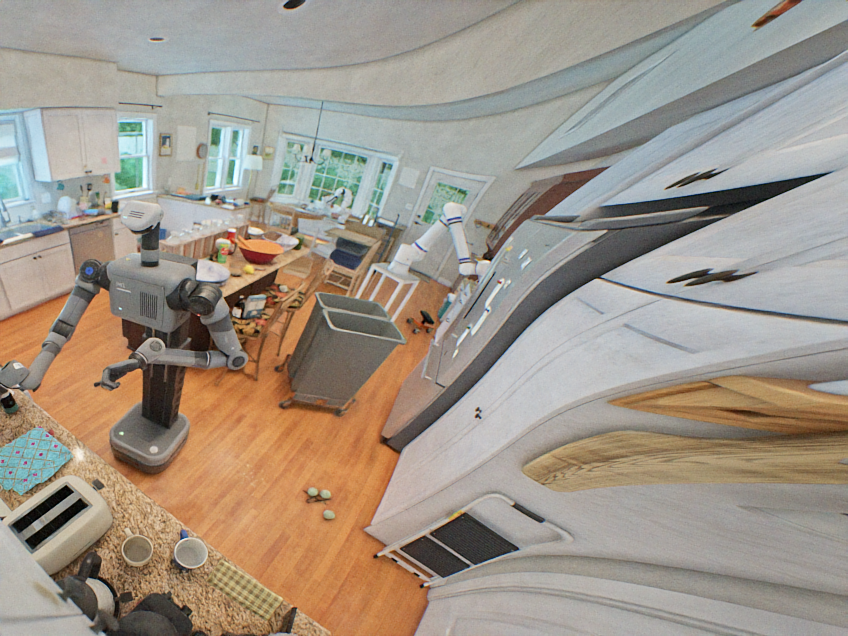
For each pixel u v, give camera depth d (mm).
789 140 750
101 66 2173
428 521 1243
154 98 3084
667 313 568
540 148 2495
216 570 756
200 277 1973
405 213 4193
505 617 820
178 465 1994
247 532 1669
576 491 675
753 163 753
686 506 584
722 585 626
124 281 1016
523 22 1371
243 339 2163
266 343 2944
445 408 1572
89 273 1074
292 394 2191
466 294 2414
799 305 473
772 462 488
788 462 483
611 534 684
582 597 711
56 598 294
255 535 1655
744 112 915
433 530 1173
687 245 672
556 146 2111
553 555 812
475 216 3341
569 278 819
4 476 951
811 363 440
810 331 444
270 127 4685
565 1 1322
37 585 274
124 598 688
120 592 731
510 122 2666
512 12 1376
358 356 1768
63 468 994
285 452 2050
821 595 587
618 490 622
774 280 516
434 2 1258
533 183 2709
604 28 1307
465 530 1029
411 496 1338
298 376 2173
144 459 1773
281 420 2252
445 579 1259
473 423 1142
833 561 556
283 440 2122
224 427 2212
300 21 1301
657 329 556
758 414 453
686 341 510
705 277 558
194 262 1072
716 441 496
